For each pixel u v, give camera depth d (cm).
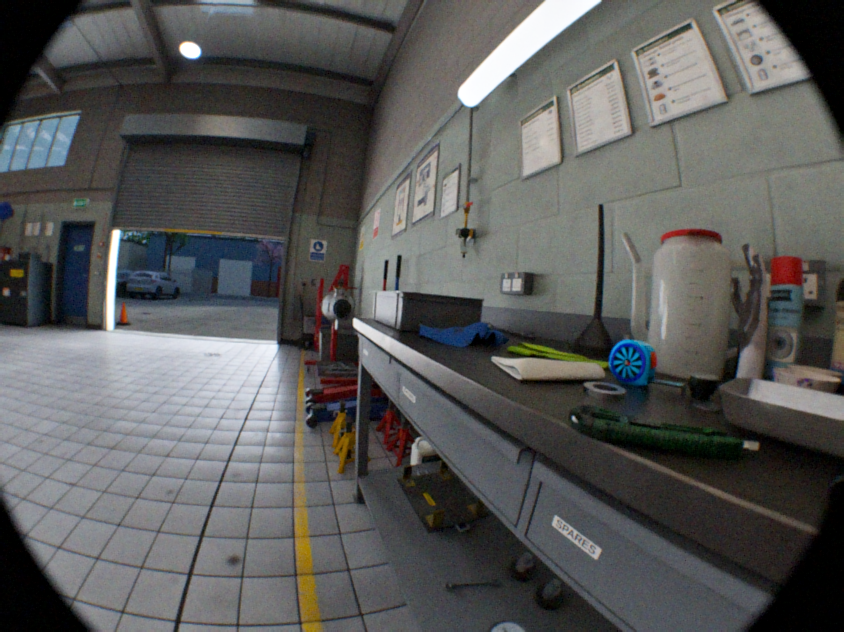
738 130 34.0
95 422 112.2
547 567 66.2
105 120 297.2
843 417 8.1
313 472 137.1
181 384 217.6
